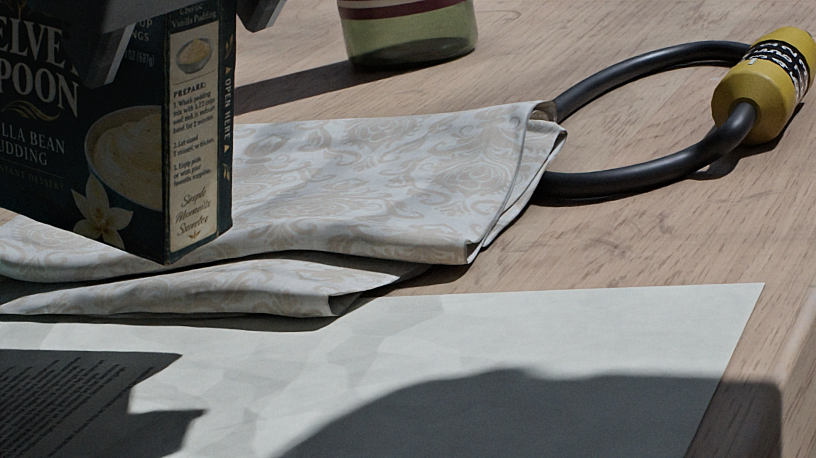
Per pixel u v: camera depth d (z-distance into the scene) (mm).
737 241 620
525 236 661
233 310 615
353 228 628
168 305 626
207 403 549
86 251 668
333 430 514
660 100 827
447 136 720
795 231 621
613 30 999
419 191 679
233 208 694
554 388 518
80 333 633
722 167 708
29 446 538
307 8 1235
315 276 610
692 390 501
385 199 671
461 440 493
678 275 596
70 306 646
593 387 514
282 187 712
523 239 658
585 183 686
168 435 529
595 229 656
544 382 523
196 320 626
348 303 612
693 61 887
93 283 662
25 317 661
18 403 575
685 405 492
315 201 667
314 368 563
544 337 558
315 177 718
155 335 617
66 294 653
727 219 644
